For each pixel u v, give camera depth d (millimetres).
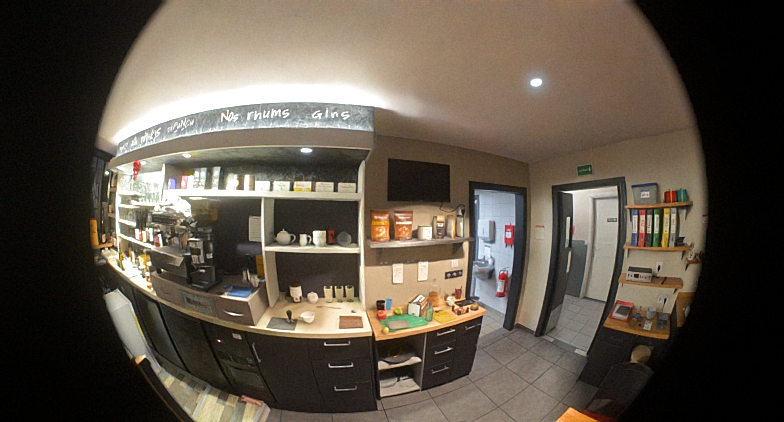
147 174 794
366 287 1601
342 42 603
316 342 953
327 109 1090
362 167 1361
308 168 1496
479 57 667
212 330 707
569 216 1923
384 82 925
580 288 2451
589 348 990
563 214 1849
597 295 2058
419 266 1741
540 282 2011
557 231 1865
